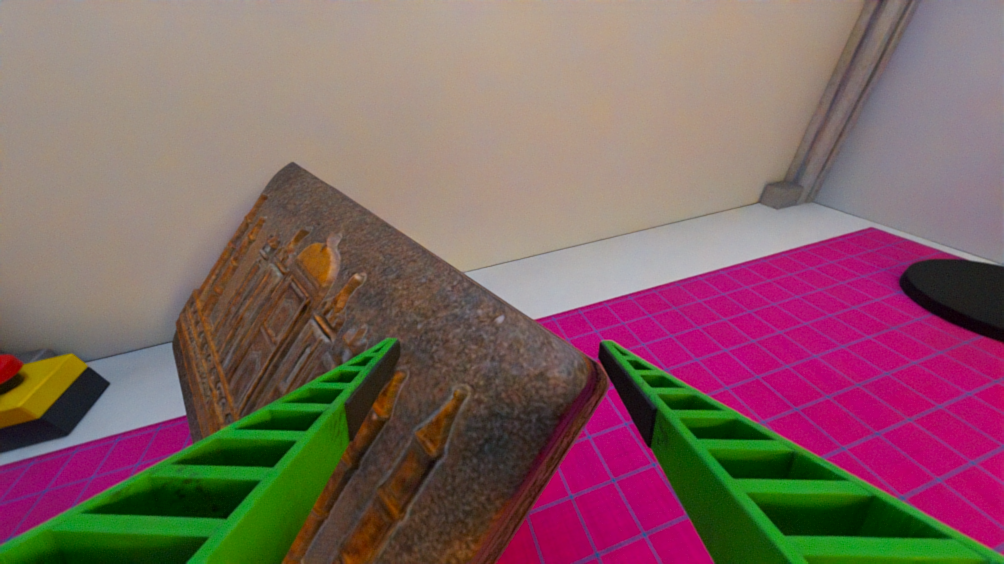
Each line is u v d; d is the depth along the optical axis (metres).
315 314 0.160
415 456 0.108
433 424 0.109
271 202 0.238
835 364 0.306
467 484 0.103
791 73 0.461
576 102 0.399
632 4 0.356
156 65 0.280
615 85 0.401
